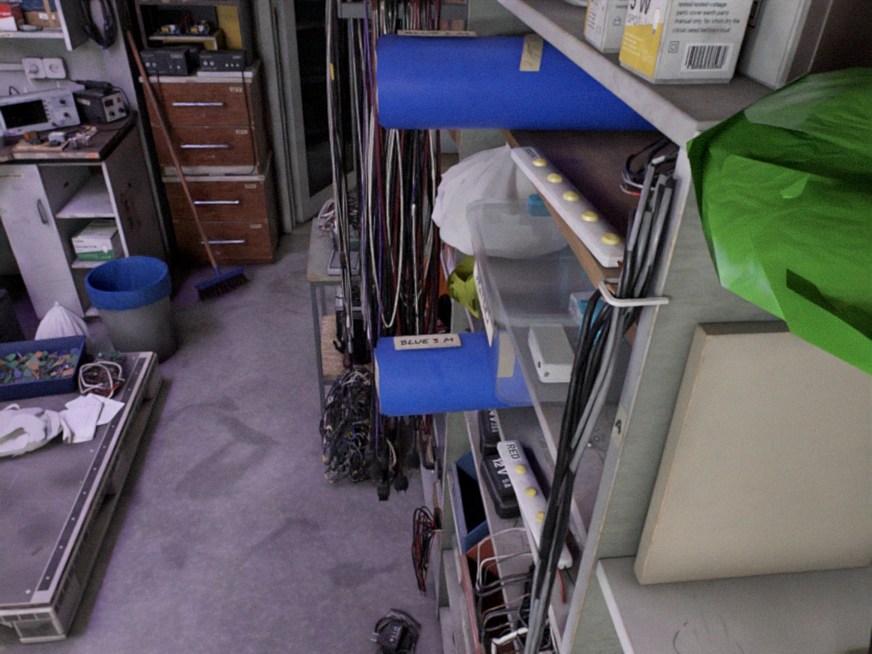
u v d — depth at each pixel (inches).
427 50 28.86
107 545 85.07
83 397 97.18
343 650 74.37
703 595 20.74
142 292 106.99
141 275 116.99
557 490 19.37
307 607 78.64
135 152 124.84
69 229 119.07
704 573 20.98
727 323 16.78
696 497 19.14
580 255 22.32
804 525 20.33
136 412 99.27
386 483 62.77
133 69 123.66
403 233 48.75
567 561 29.04
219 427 103.94
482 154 40.15
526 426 36.91
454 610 64.59
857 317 5.44
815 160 8.20
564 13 25.32
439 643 75.39
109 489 89.94
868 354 5.39
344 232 71.12
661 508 19.22
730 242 6.94
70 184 120.16
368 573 82.76
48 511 81.07
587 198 25.33
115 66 121.05
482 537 53.73
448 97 29.19
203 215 139.57
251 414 106.69
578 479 24.67
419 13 40.83
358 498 92.79
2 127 109.27
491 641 36.44
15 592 71.85
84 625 75.93
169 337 116.64
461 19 41.66
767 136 8.85
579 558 29.72
